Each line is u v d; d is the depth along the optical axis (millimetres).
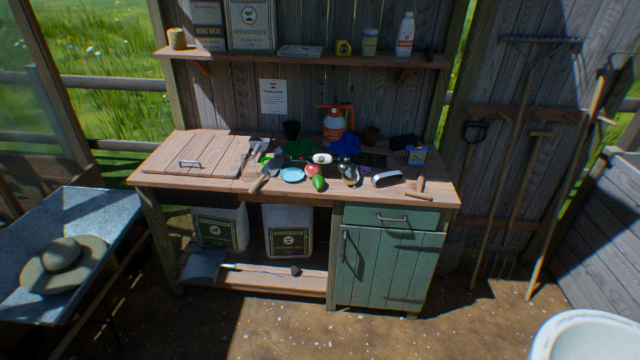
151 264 2302
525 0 1481
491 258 2370
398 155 1765
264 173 1596
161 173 1591
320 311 2011
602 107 1691
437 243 1586
